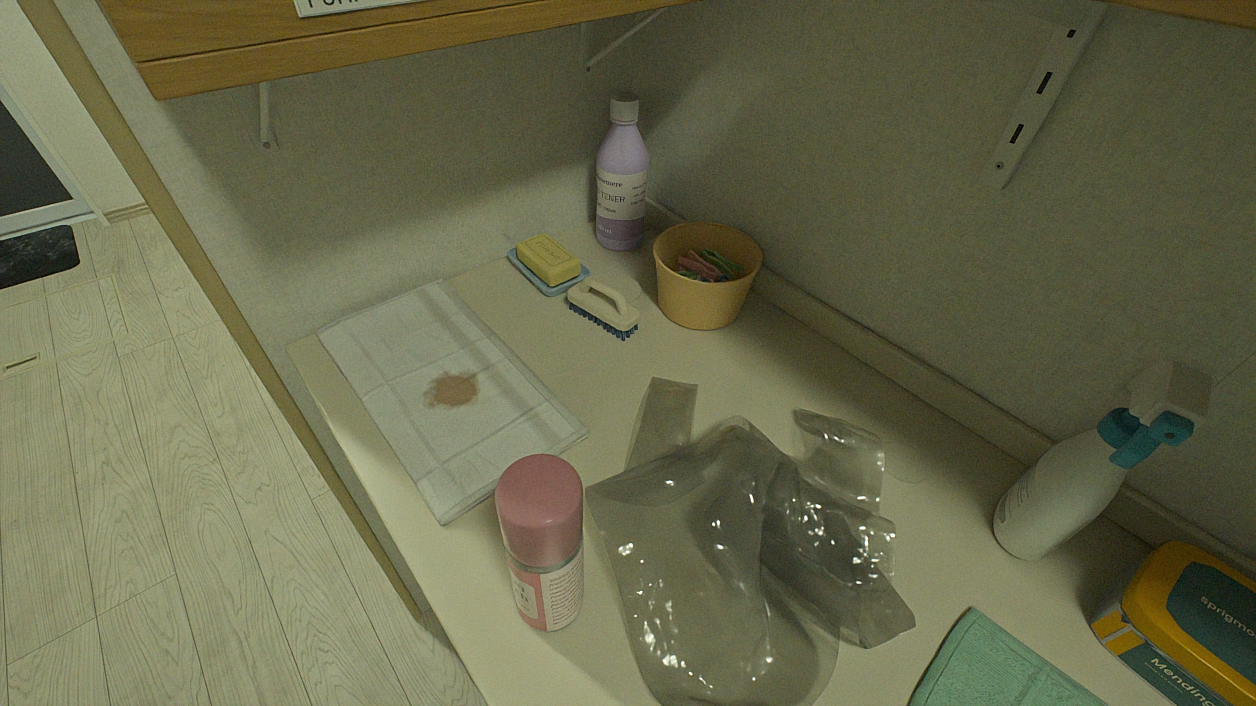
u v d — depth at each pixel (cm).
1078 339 49.8
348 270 67.5
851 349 68.5
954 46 47.4
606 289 67.8
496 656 43.2
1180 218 41.1
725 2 62.5
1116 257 45.1
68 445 155.4
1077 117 43.1
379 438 57.7
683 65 71.1
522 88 69.0
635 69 78.1
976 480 56.2
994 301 54.0
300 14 32.3
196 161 51.6
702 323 70.0
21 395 167.7
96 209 229.5
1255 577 46.2
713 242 74.9
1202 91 37.5
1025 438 56.3
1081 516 44.2
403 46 37.0
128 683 114.3
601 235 82.9
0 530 137.0
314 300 66.9
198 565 132.3
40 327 189.2
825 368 67.1
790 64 59.7
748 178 71.0
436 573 47.7
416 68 59.6
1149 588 42.7
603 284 68.3
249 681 115.2
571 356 67.2
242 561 133.3
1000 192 49.5
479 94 65.8
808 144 62.2
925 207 55.2
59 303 198.3
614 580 47.8
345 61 35.3
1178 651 40.2
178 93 30.9
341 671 117.1
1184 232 41.3
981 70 46.6
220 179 53.6
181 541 136.4
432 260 74.6
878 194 58.4
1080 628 46.0
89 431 159.0
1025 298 51.8
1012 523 49.3
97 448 155.0
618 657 43.4
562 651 43.6
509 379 62.6
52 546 134.5
